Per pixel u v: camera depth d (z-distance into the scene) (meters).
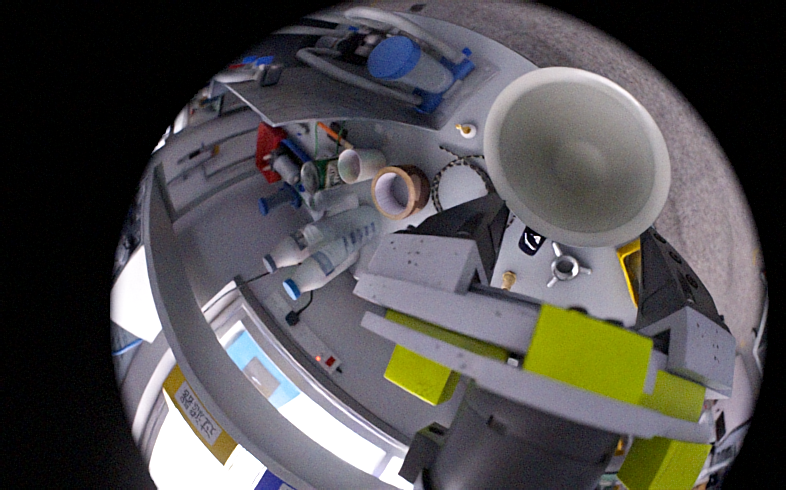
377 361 0.602
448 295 0.056
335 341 0.538
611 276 0.240
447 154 0.242
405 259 0.069
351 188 0.362
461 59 0.094
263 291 0.430
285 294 0.476
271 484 0.123
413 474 0.054
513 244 0.302
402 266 0.068
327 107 0.088
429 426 0.068
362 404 0.522
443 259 0.062
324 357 0.477
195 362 0.112
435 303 0.057
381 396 0.568
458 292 0.060
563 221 0.087
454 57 0.092
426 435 0.059
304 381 0.519
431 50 0.097
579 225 0.082
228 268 0.357
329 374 0.494
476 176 0.251
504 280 0.332
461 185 0.272
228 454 0.101
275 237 0.486
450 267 0.060
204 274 0.291
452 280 0.059
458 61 0.098
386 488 0.342
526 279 0.333
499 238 0.090
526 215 0.082
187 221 0.222
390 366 0.085
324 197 0.405
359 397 0.525
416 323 0.069
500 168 0.076
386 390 0.585
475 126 0.193
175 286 0.125
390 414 0.563
